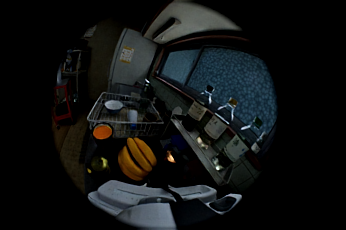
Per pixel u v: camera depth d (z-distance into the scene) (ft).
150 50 3.141
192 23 0.883
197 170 0.750
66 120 2.176
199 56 1.513
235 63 0.822
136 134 1.282
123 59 2.887
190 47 1.857
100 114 1.234
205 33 1.043
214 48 1.135
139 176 0.629
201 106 0.847
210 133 0.701
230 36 0.586
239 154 0.411
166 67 3.139
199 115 0.899
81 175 1.156
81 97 3.825
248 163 0.468
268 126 0.385
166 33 1.759
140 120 1.658
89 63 3.056
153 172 0.846
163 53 3.065
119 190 0.230
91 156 0.606
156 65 3.342
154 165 0.765
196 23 0.829
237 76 0.844
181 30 1.338
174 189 0.328
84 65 2.885
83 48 1.718
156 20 1.101
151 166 0.728
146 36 2.335
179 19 0.884
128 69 3.321
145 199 0.182
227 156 0.499
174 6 0.478
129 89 3.570
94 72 3.679
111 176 0.569
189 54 1.960
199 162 0.874
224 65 1.028
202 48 1.380
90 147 0.684
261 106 0.514
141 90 3.835
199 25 0.855
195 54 1.757
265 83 0.395
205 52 1.364
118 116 1.447
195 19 0.710
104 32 2.200
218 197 0.575
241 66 0.734
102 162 0.471
